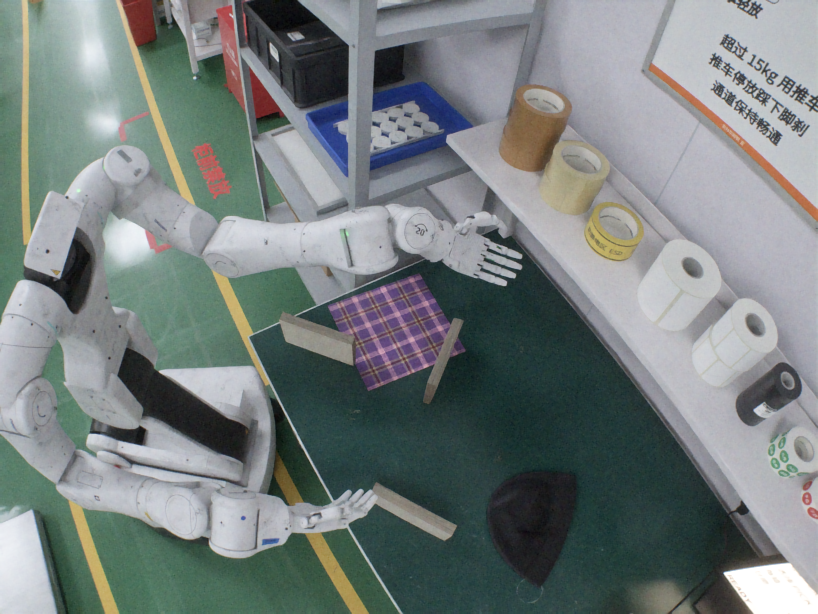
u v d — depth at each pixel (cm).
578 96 104.2
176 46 337.5
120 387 96.0
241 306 214.6
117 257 224.3
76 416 178.9
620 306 83.6
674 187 91.7
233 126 281.8
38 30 364.1
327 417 112.9
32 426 60.9
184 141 272.9
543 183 95.0
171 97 297.9
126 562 150.3
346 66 133.6
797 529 61.6
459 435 112.7
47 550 143.7
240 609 147.1
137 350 108.4
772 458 67.3
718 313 84.4
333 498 102.8
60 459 72.6
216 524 68.6
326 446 109.1
